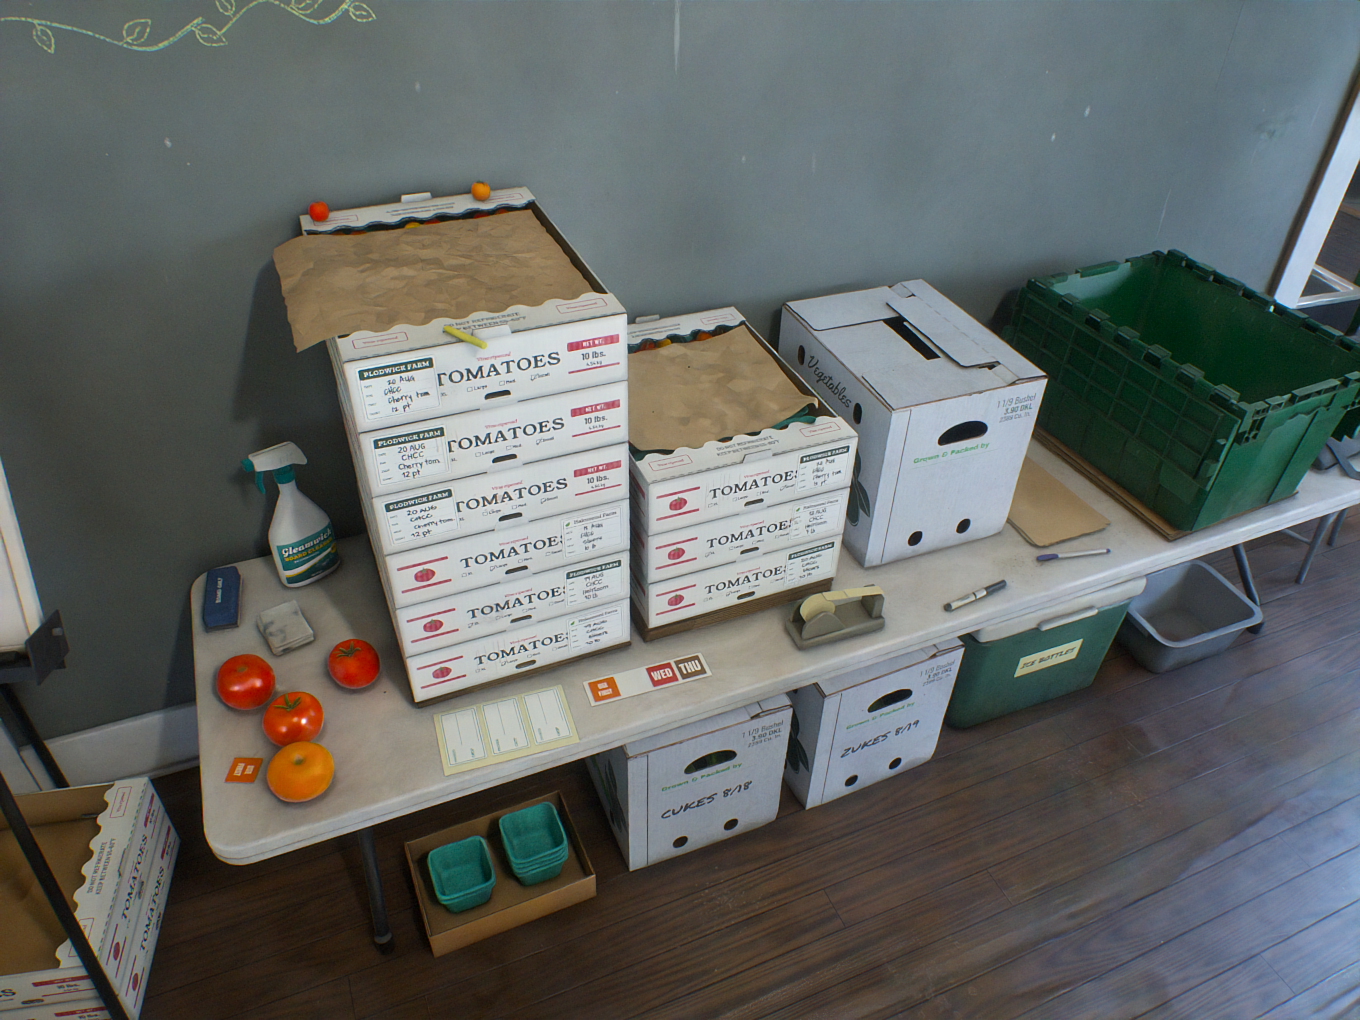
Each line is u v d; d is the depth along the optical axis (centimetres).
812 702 179.0
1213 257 237.0
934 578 177.0
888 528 174.2
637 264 175.9
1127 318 219.7
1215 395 168.2
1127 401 184.2
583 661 159.4
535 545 139.9
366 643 153.2
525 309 123.5
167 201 139.6
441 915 175.5
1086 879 184.4
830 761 187.7
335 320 120.4
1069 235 213.7
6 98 124.8
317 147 143.4
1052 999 166.5
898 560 180.7
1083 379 192.8
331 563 173.3
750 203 177.7
